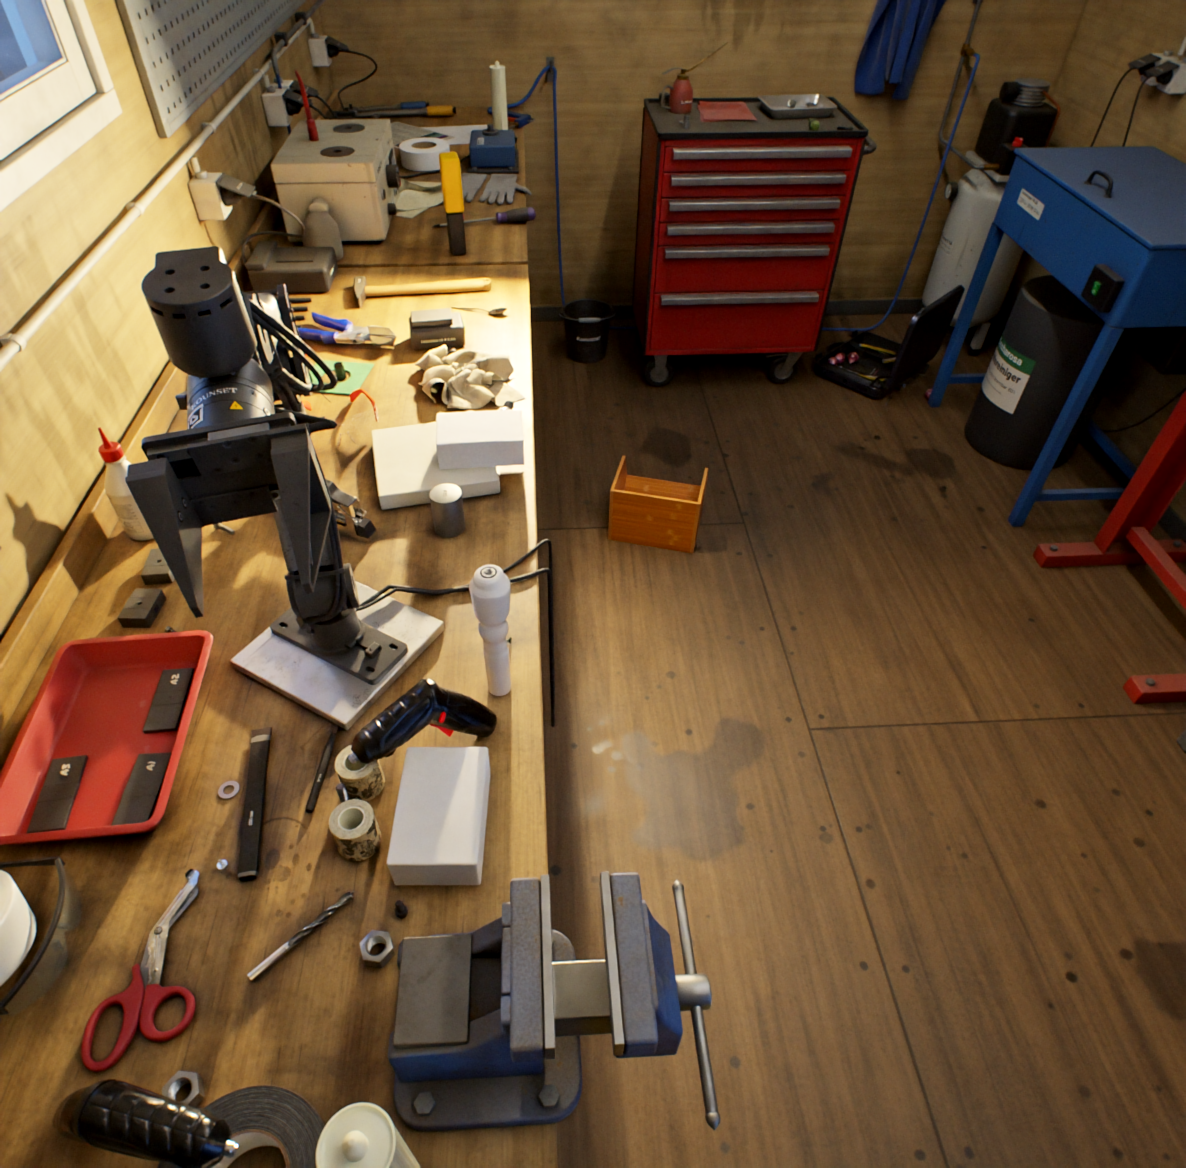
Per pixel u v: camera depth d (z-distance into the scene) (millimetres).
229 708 1042
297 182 1989
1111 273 2150
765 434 3061
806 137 2622
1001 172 2958
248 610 1167
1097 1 2902
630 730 2090
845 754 2041
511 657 1105
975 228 3131
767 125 2700
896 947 1699
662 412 3167
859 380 3265
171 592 1192
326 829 921
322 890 870
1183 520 2598
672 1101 1497
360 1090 736
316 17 2813
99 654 1076
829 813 1922
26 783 945
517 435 1346
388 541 1276
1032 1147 1448
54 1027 772
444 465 1356
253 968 812
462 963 711
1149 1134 1463
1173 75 2504
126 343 1416
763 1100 1499
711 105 2818
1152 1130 1468
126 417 1407
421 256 2062
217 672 1084
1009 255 3174
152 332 1514
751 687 2193
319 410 1545
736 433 3065
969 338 3611
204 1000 790
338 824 869
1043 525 2686
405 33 2912
